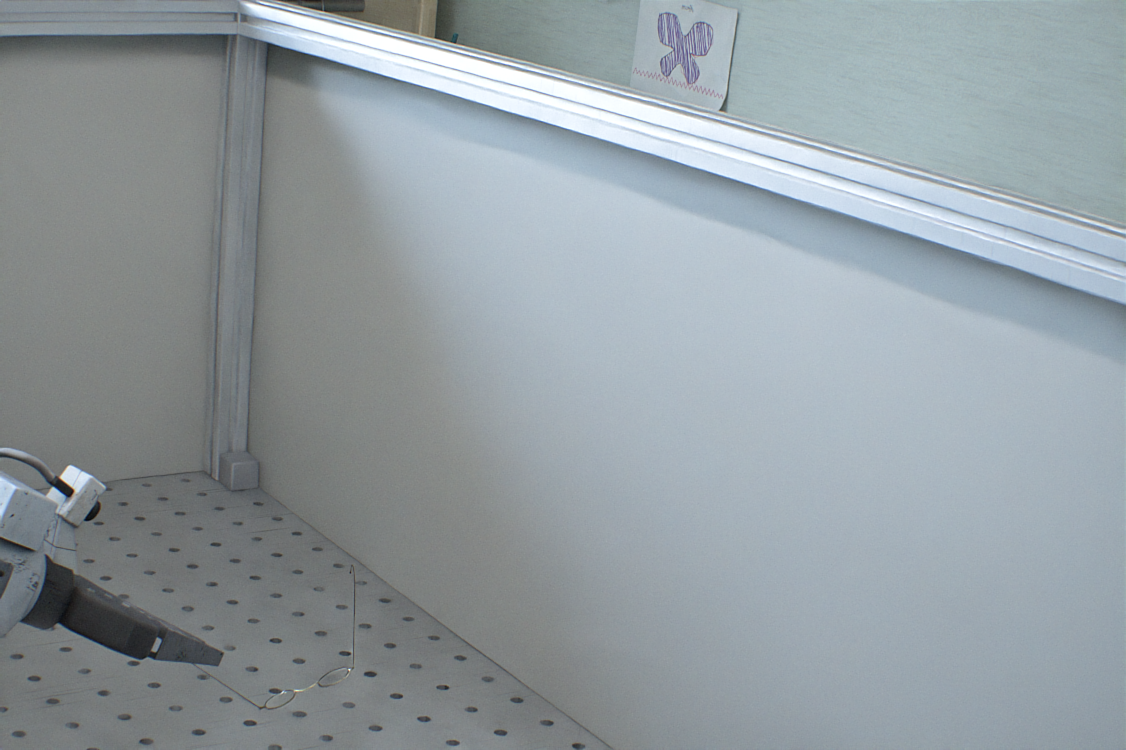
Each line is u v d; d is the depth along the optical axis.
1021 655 1.246
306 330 2.104
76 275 2.121
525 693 1.764
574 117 1.564
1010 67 2.065
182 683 1.714
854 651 1.389
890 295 1.327
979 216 1.194
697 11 2.508
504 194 1.738
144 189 2.138
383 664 1.798
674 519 1.563
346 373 2.032
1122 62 1.932
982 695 1.280
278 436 2.190
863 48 2.257
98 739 1.589
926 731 1.330
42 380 2.133
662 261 1.547
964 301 1.266
